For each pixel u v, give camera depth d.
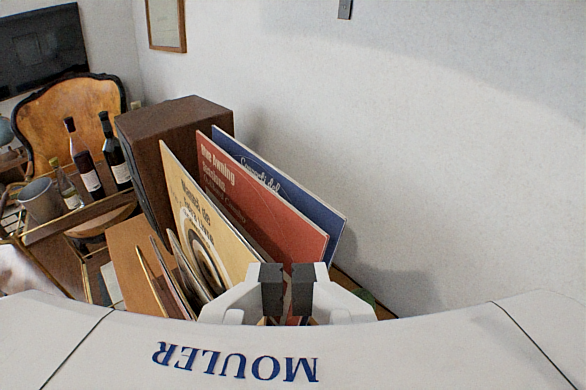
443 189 0.324
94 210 0.690
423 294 0.416
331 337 0.051
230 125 0.522
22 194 0.556
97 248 1.453
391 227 0.429
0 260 1.184
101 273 1.045
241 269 0.250
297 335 0.053
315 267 0.098
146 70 1.530
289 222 0.275
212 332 0.053
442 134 0.296
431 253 0.376
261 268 0.098
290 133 0.556
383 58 0.317
